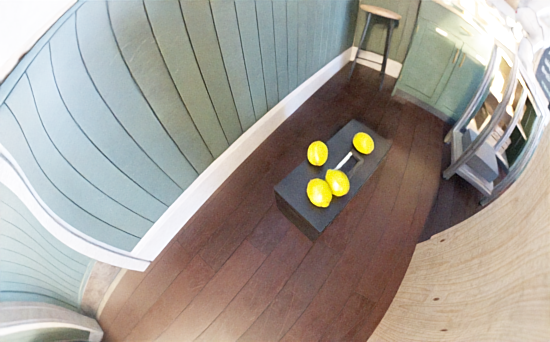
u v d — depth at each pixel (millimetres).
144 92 375
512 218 145
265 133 1016
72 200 256
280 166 934
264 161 955
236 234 740
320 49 1056
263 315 544
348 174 621
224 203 825
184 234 734
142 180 487
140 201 507
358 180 625
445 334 137
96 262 427
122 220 456
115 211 421
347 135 749
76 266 294
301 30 788
